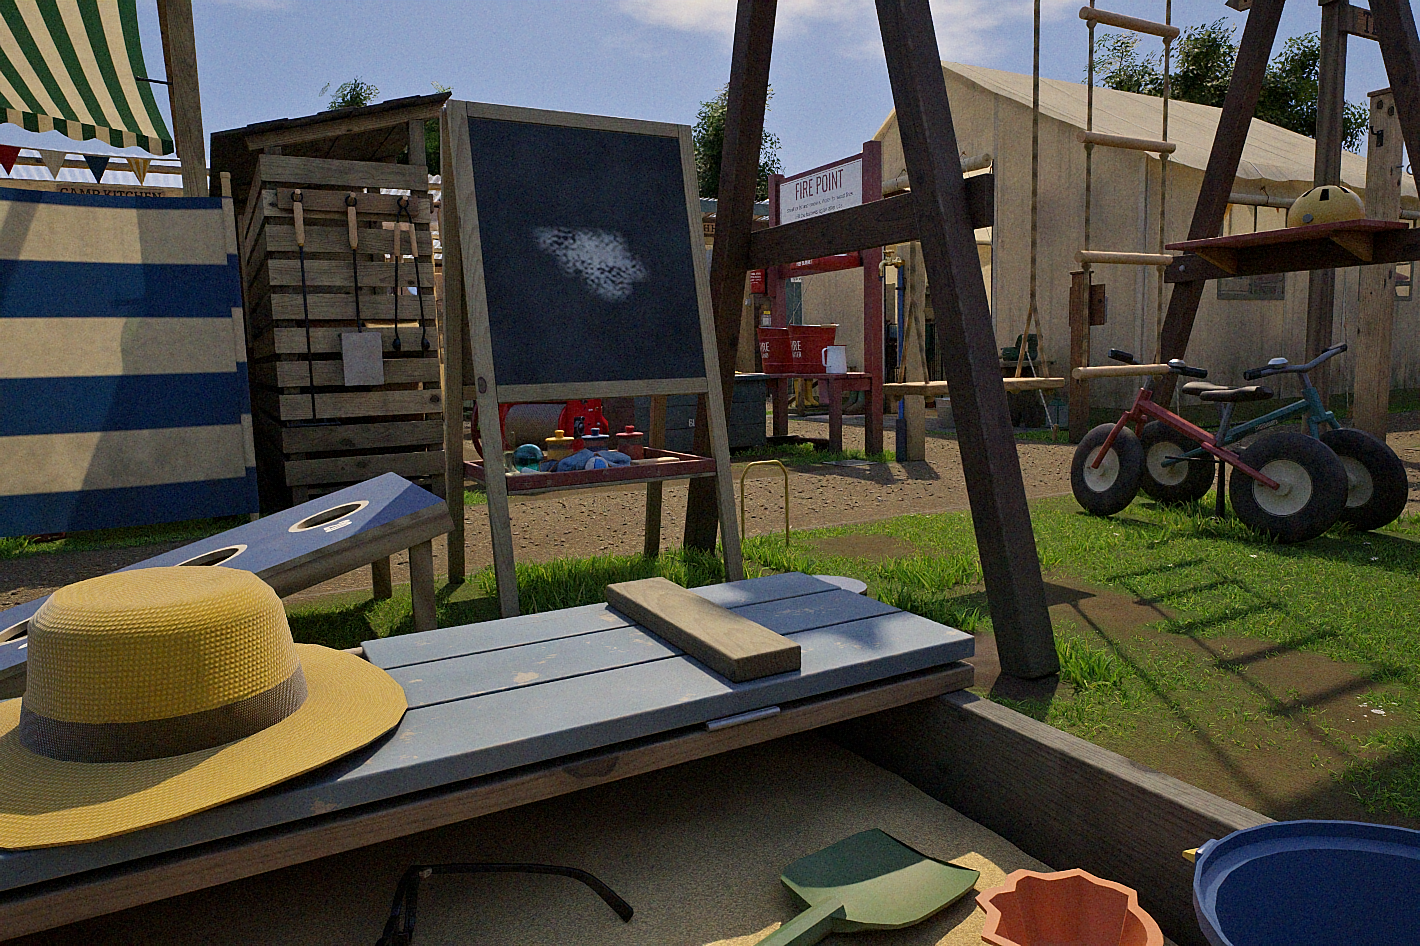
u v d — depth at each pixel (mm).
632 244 2105
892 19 1671
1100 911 572
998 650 1566
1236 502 2589
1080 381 2421
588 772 613
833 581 2169
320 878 678
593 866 685
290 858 527
